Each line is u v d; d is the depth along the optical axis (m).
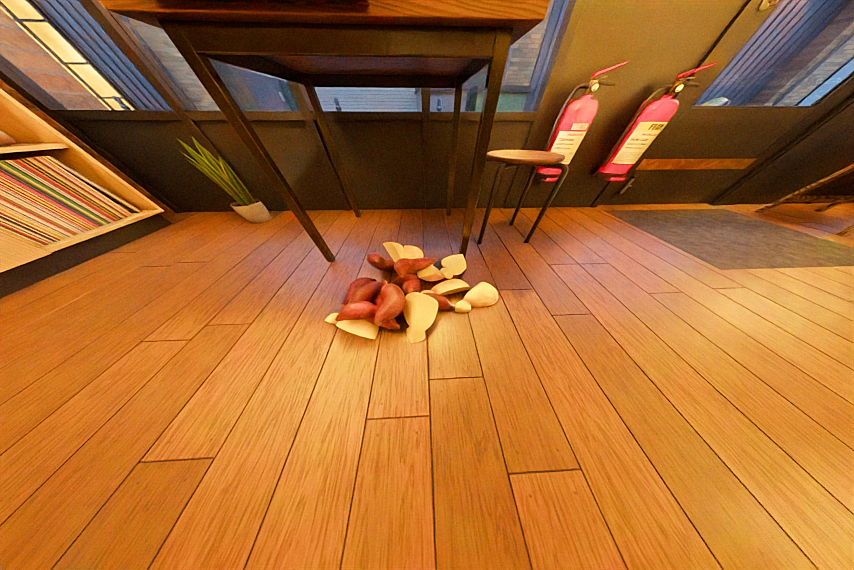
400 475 0.350
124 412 0.424
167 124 0.928
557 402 0.441
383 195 1.279
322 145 1.017
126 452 0.374
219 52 0.360
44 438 0.390
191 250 0.940
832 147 1.152
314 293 0.713
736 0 0.704
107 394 0.452
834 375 0.489
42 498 0.328
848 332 0.588
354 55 0.373
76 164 0.876
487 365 0.507
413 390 0.460
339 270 0.820
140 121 0.915
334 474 0.351
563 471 0.355
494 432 0.399
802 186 1.362
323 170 1.133
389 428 0.403
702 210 1.356
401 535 0.300
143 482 0.343
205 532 0.302
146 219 1.063
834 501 0.328
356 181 1.195
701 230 1.113
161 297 0.695
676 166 1.214
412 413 0.424
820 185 1.134
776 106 0.989
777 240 1.023
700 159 1.185
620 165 1.043
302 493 0.333
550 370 0.497
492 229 1.127
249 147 0.486
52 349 0.539
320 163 1.101
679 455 0.372
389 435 0.394
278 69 0.586
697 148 1.135
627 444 0.385
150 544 0.293
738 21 0.736
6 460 0.365
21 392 0.454
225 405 0.435
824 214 1.317
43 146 0.763
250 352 0.533
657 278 0.785
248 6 0.302
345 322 0.546
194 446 0.381
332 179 1.165
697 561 0.283
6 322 0.609
